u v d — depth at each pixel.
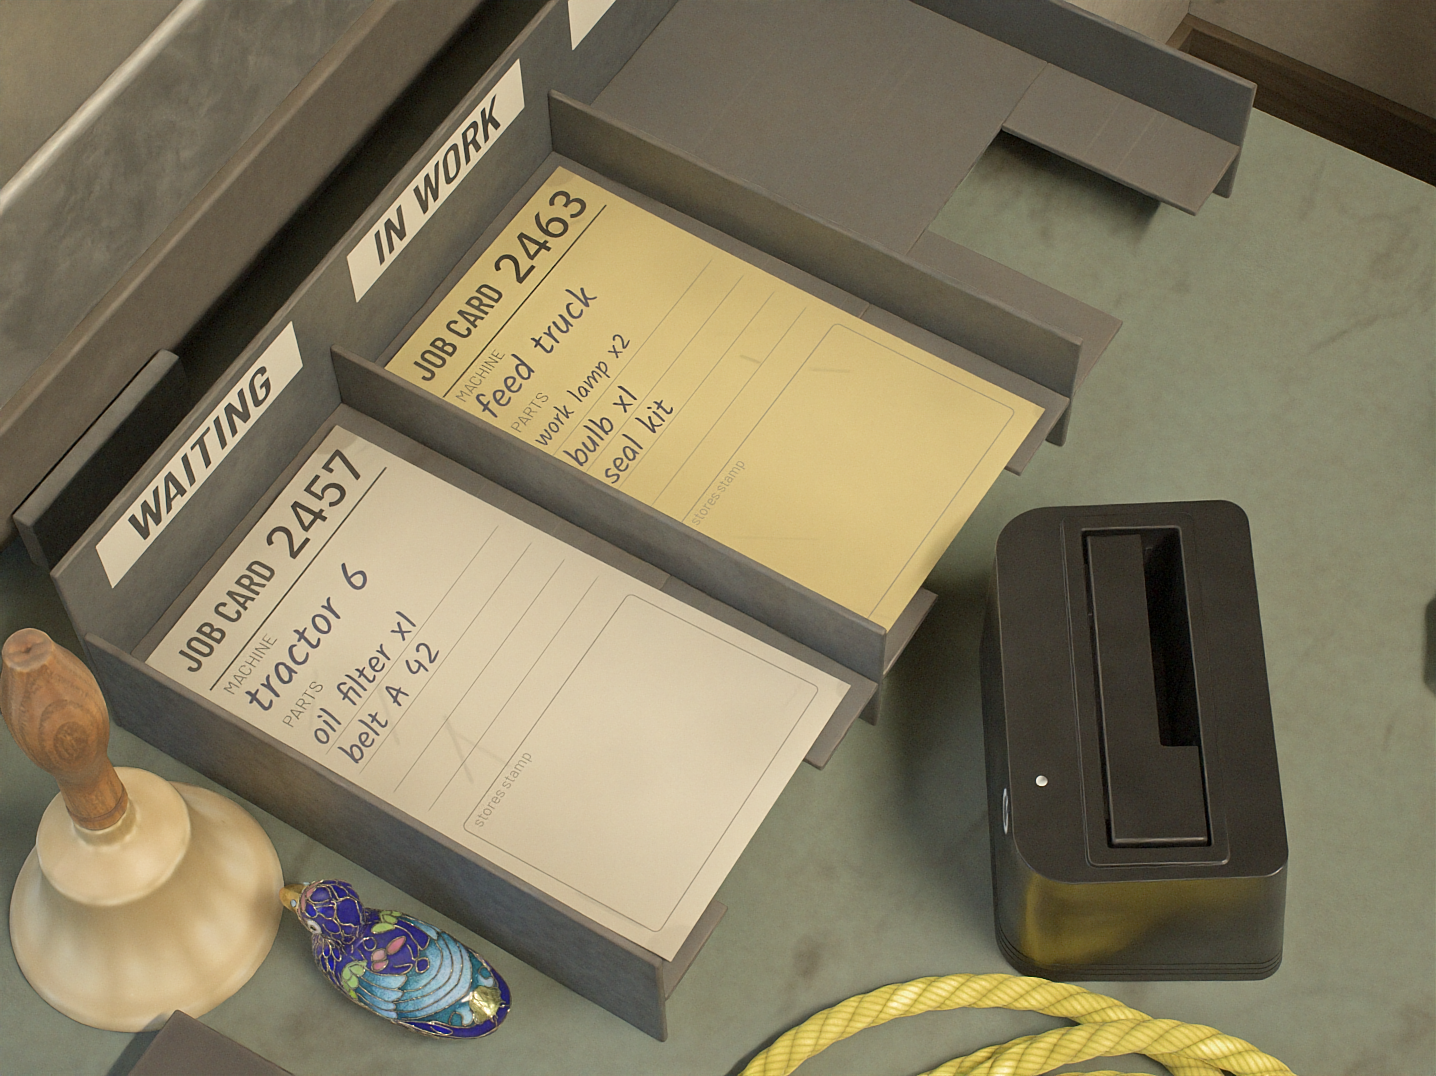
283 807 0.826
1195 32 2.127
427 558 0.851
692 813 0.803
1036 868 0.753
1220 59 2.135
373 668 0.831
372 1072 0.796
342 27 0.915
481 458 0.859
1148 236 0.952
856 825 0.835
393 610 0.841
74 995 0.800
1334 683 0.859
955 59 0.956
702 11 0.970
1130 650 0.784
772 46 0.961
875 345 0.891
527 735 0.818
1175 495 0.896
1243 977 0.803
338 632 0.837
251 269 0.931
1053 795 0.764
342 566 0.849
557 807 0.806
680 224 0.920
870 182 0.928
